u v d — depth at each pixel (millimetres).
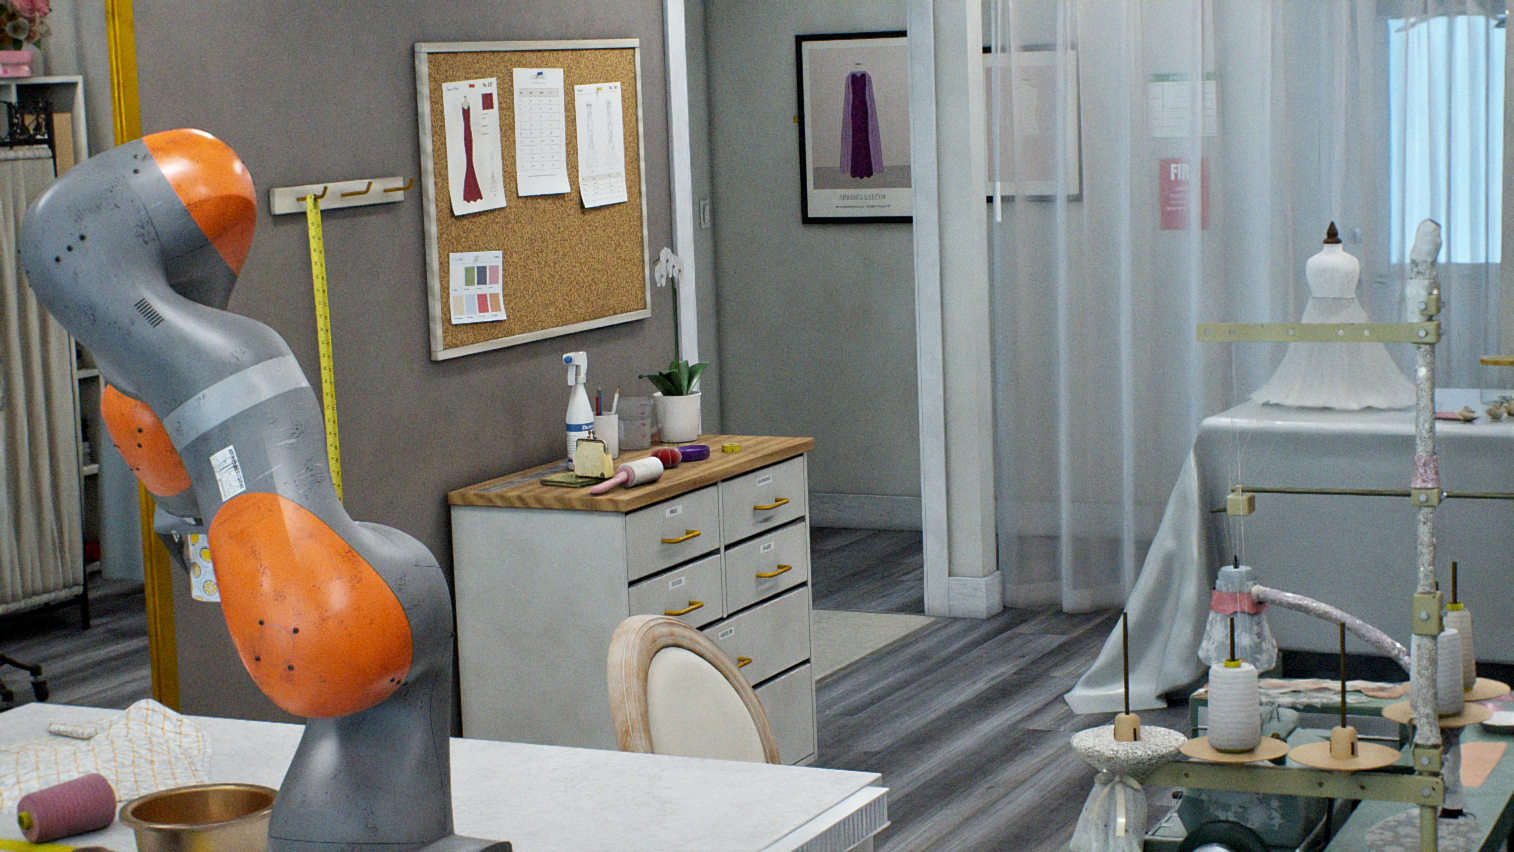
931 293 8595
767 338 10507
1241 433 7355
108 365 2544
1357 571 7270
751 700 4170
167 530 3058
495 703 5874
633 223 6552
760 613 6273
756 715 4174
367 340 5594
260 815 3009
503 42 5998
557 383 6278
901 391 10291
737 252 10513
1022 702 7534
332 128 5468
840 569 9606
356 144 5543
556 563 5760
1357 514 7249
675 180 6734
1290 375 7612
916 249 8597
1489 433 7066
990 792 6629
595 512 5701
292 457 2495
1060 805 6491
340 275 5504
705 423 10522
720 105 10461
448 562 5886
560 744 5816
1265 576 7386
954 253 8560
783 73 10328
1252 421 7349
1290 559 7347
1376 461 7209
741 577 6182
